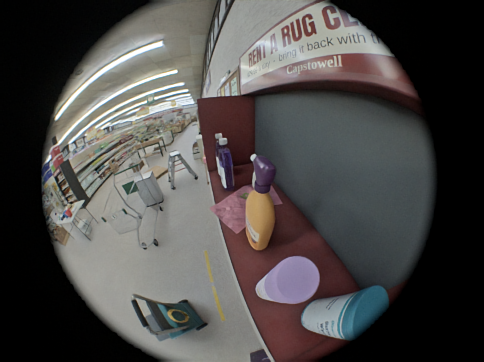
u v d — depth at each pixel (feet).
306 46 0.402
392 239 0.259
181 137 24.586
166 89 17.023
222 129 2.112
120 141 7.003
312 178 1.177
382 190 0.411
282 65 0.737
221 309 2.287
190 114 61.375
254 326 0.413
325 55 0.336
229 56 2.511
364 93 0.346
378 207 0.443
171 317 0.950
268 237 0.917
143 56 3.894
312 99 0.853
